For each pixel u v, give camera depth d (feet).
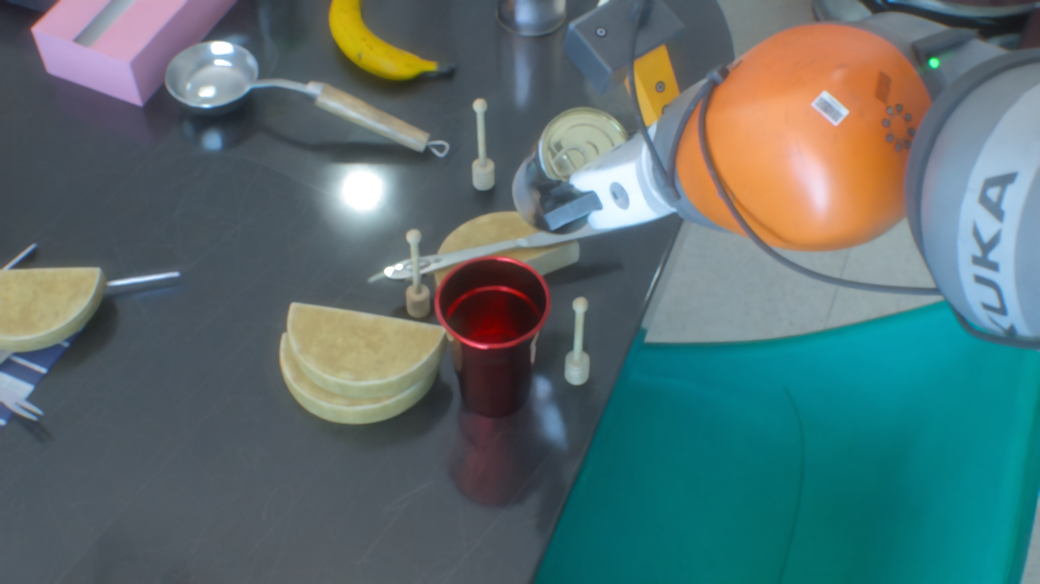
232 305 4.091
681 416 4.957
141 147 4.485
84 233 4.263
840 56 2.426
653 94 3.015
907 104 2.445
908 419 4.316
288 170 4.422
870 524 4.377
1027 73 2.094
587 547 4.681
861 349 4.335
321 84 4.408
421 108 4.590
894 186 2.411
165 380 3.929
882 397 4.433
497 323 3.840
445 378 3.930
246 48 4.771
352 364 3.744
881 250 7.375
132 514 3.667
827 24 2.567
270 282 4.144
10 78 4.684
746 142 2.455
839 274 7.276
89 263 4.190
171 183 4.389
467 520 3.653
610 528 4.724
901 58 2.509
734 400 4.904
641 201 3.050
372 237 4.250
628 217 3.130
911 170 2.223
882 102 2.397
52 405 3.878
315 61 4.730
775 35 2.603
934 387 4.157
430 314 4.069
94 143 4.497
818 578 4.474
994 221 1.994
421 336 3.787
